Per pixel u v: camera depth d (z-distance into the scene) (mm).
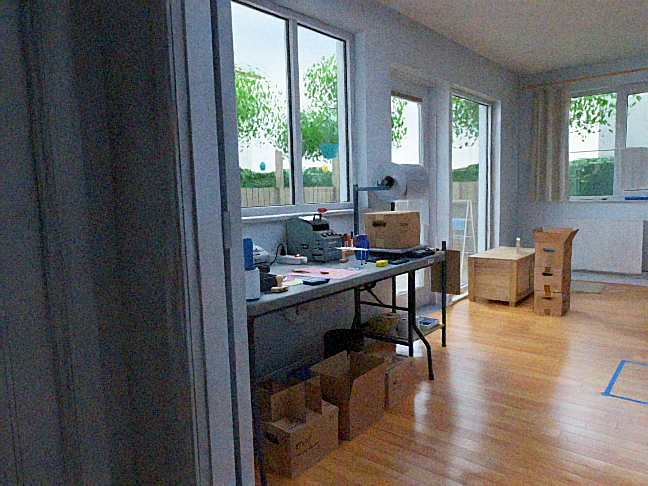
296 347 2884
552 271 4038
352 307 3314
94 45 1202
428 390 2644
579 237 5468
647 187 5094
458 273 3269
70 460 1232
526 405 2428
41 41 1104
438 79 4217
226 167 1139
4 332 1134
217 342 1141
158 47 1025
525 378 2769
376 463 1951
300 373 2618
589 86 5326
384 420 2315
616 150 5302
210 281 1102
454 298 4707
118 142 1209
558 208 5668
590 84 5318
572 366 2931
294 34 2871
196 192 1060
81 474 1226
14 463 1169
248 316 1686
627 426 2188
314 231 2501
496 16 3747
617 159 5305
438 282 3377
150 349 1214
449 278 3318
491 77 5078
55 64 1124
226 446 1178
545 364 2977
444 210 4451
